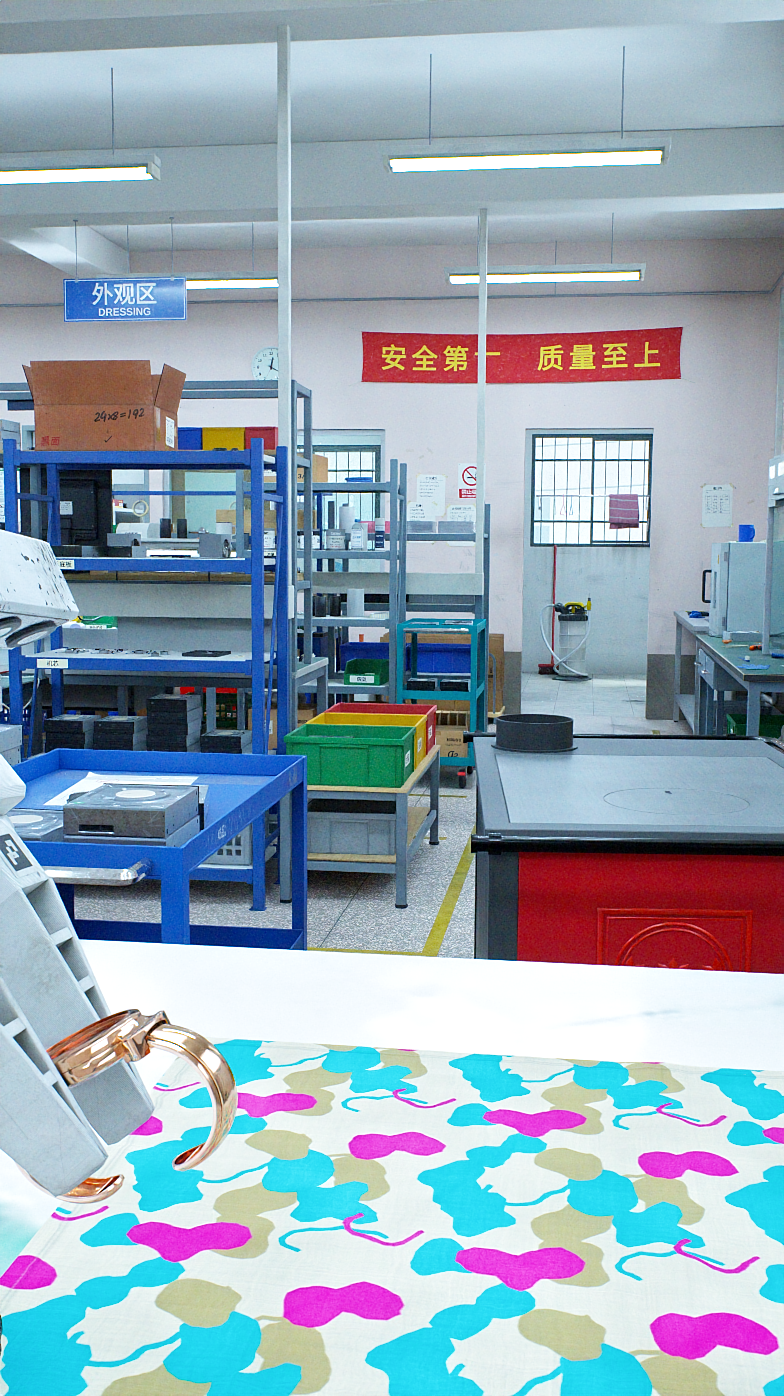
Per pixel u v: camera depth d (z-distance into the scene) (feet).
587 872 6.154
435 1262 2.111
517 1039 3.076
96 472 17.086
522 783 7.263
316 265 32.131
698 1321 1.950
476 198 23.354
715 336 31.063
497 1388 1.796
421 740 16.984
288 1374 1.823
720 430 31.277
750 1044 3.055
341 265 32.051
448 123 22.570
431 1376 1.820
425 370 32.006
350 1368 1.837
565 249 31.307
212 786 8.043
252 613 14.774
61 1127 1.067
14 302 33.239
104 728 15.554
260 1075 2.849
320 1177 2.392
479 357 24.061
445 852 18.079
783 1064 2.938
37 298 33.149
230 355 32.650
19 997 1.209
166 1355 1.863
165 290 24.758
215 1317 1.955
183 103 21.646
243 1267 2.092
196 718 15.744
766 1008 3.295
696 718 25.694
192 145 23.922
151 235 30.925
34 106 21.848
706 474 31.428
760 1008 3.295
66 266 30.613
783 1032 3.132
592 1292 2.029
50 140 23.687
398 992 3.393
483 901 7.358
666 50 19.184
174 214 24.365
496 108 21.779
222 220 24.789
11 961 1.210
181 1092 2.758
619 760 8.071
